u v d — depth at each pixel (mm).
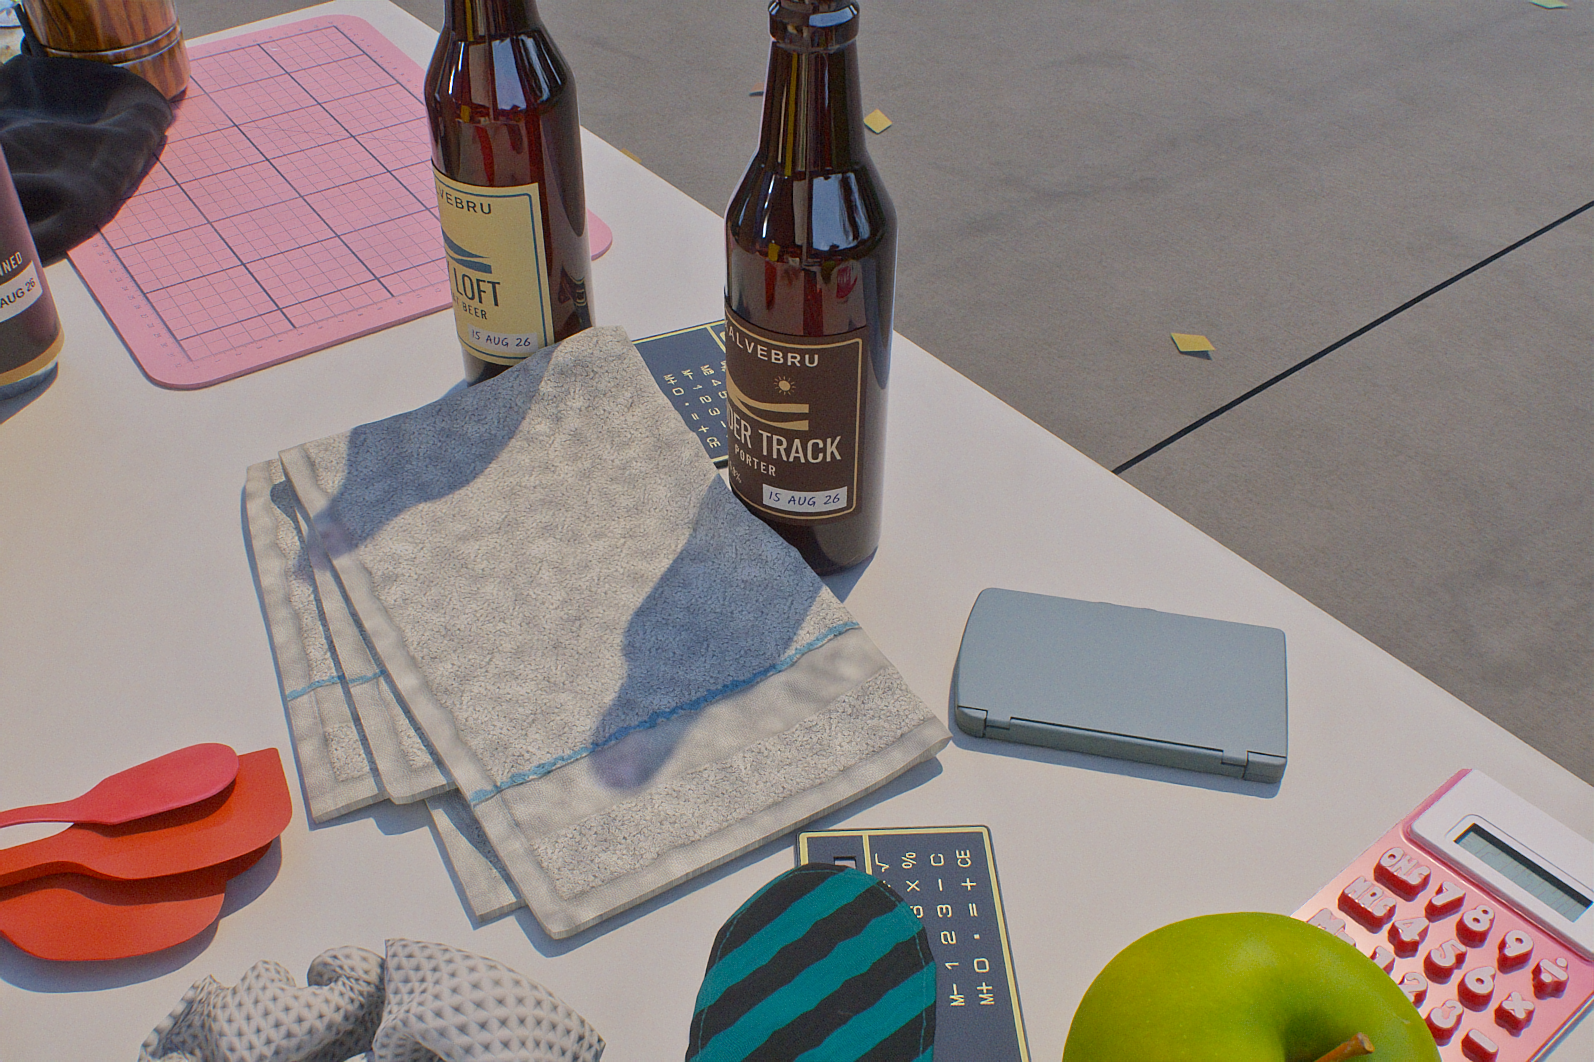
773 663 588
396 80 987
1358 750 578
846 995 496
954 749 579
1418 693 599
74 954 503
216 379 750
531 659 591
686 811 547
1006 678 591
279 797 545
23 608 636
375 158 911
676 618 607
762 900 526
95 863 517
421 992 439
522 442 686
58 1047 489
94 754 578
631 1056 486
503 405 692
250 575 650
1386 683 603
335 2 1084
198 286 810
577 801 548
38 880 521
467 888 528
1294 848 545
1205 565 653
